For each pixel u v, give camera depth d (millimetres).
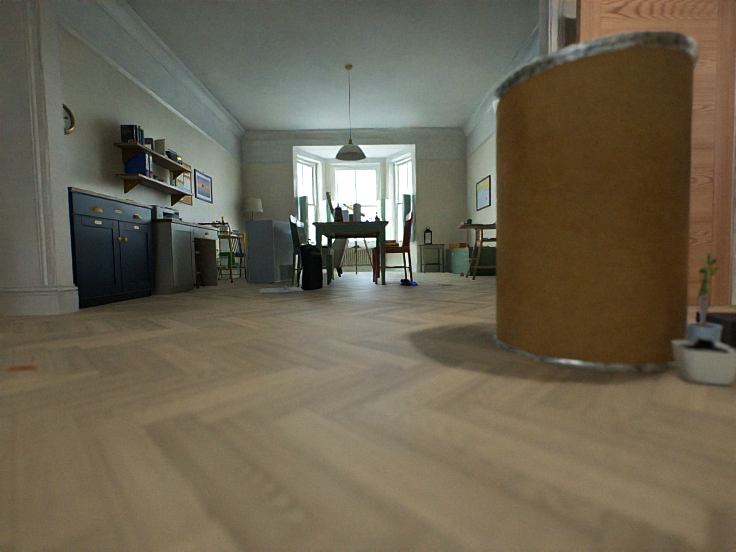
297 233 4635
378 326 1654
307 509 456
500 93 1188
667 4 1947
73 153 2947
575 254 991
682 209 969
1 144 2211
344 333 1515
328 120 6480
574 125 977
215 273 4533
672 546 388
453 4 3554
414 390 854
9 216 2233
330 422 697
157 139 3898
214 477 528
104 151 3303
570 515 437
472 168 6744
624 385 859
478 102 5845
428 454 577
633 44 914
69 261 2353
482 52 4405
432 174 7117
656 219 940
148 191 3971
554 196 1018
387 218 7783
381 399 804
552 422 678
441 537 407
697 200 2007
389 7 3578
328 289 3668
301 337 1455
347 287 3869
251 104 5749
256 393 856
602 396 796
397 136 7049
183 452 598
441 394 826
